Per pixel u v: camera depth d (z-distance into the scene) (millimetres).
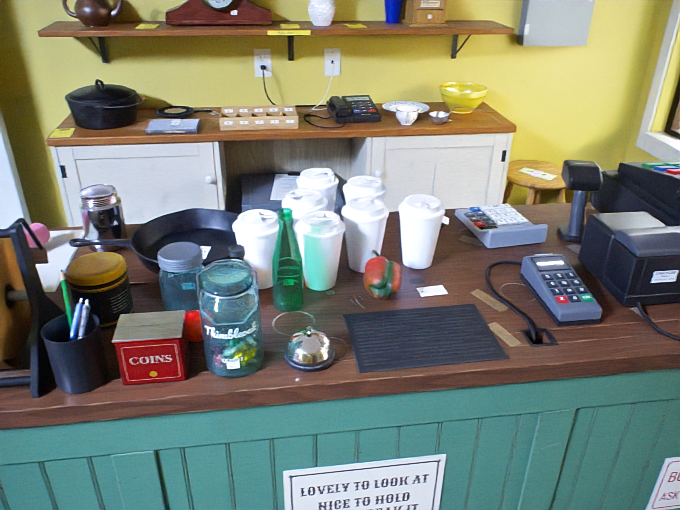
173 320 946
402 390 986
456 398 1032
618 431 1147
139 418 950
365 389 973
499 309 1151
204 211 1415
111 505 1041
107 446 968
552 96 2814
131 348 909
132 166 2286
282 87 2608
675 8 2586
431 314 1125
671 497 1270
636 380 1078
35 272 926
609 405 1108
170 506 1064
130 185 2320
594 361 1019
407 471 1107
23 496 1001
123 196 2338
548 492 1196
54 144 2182
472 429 1084
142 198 2353
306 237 1129
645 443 1176
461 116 2522
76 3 2187
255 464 1045
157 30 2188
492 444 1111
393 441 1069
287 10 2461
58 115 2526
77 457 970
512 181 2679
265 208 2459
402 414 1032
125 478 1008
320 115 2498
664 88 2717
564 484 1200
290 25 2346
